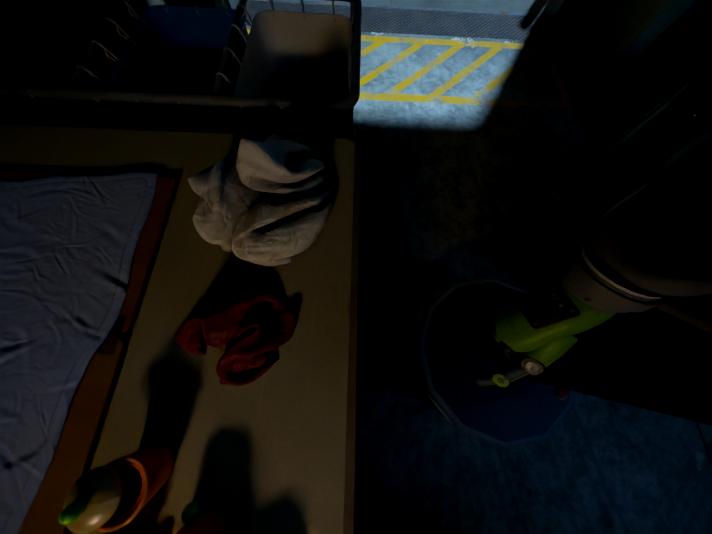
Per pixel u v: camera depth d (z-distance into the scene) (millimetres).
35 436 255
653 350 504
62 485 244
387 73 1726
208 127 562
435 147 1515
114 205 349
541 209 1388
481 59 1807
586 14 1846
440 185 1421
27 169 375
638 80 1784
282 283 328
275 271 333
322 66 751
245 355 273
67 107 519
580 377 676
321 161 398
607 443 1016
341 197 376
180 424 271
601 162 1030
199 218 306
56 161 382
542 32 1939
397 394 1052
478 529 910
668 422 1049
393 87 1680
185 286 323
